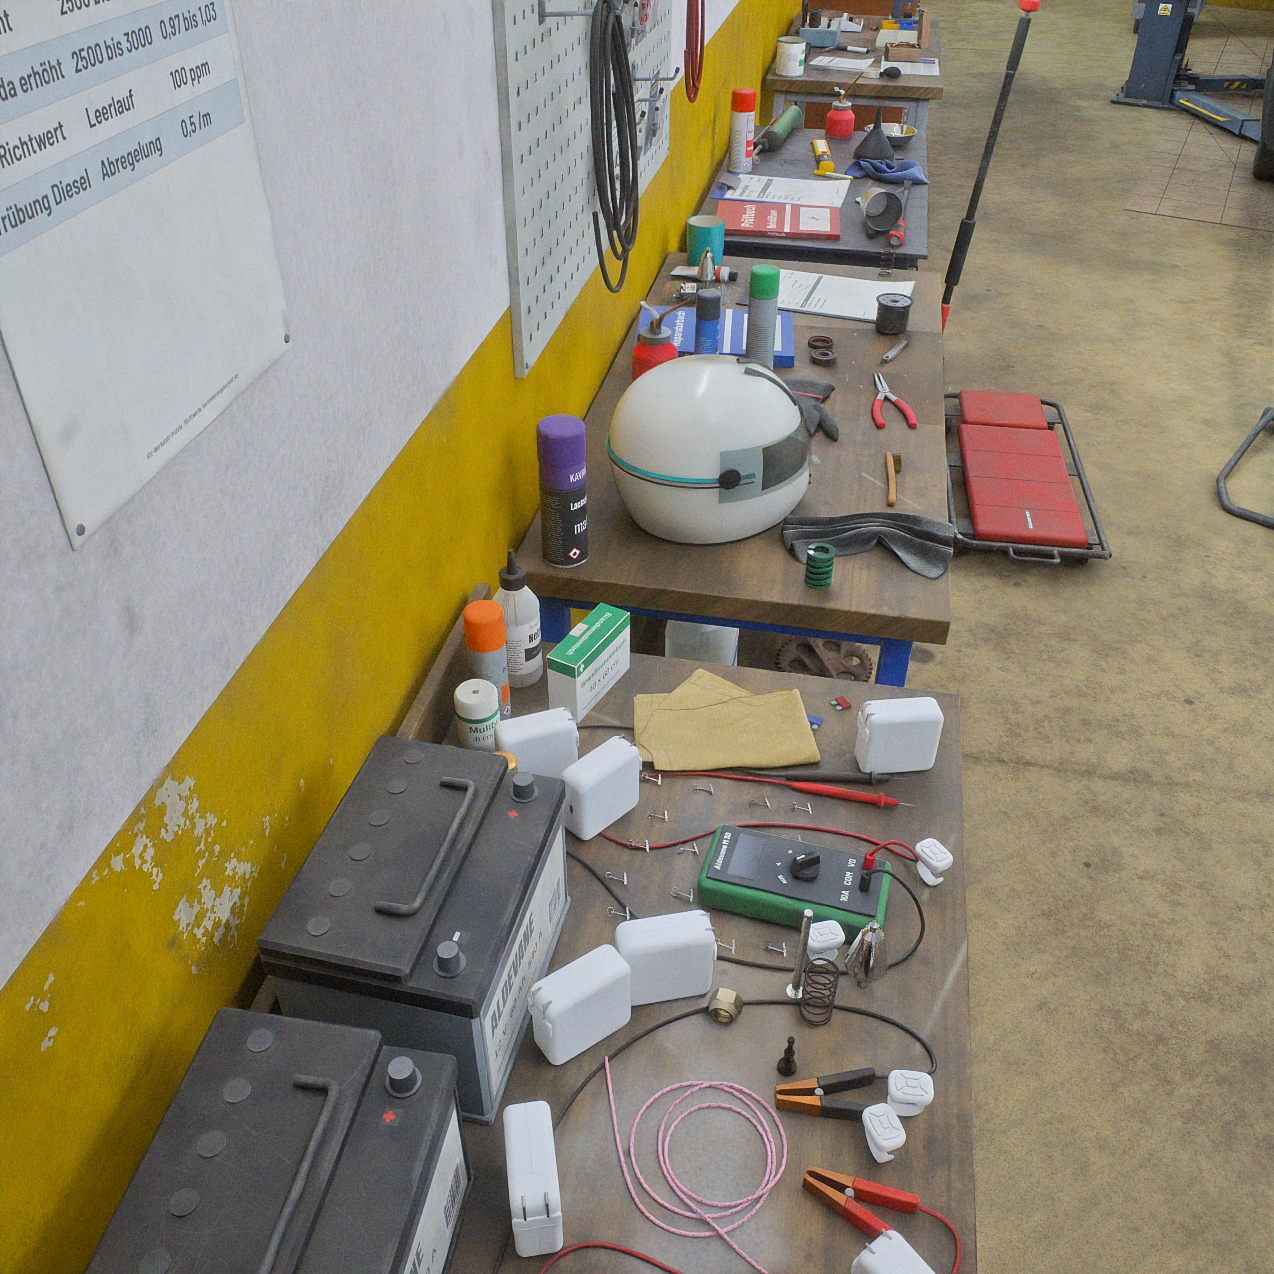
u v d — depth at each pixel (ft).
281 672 3.165
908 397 6.681
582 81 5.361
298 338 3.021
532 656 4.527
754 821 4.037
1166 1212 5.833
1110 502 11.380
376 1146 2.500
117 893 2.509
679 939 3.297
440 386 4.129
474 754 3.392
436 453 4.175
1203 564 10.525
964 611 9.919
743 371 5.233
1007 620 9.822
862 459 6.094
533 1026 3.264
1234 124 22.244
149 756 2.569
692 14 6.595
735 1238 2.902
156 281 2.363
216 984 3.010
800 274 8.191
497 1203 2.968
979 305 15.392
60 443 2.132
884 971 3.408
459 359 4.294
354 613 3.616
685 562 5.312
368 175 3.315
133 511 2.397
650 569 5.265
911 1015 3.422
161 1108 2.804
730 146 10.209
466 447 4.504
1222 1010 6.783
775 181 10.065
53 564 2.166
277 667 3.138
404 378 3.783
